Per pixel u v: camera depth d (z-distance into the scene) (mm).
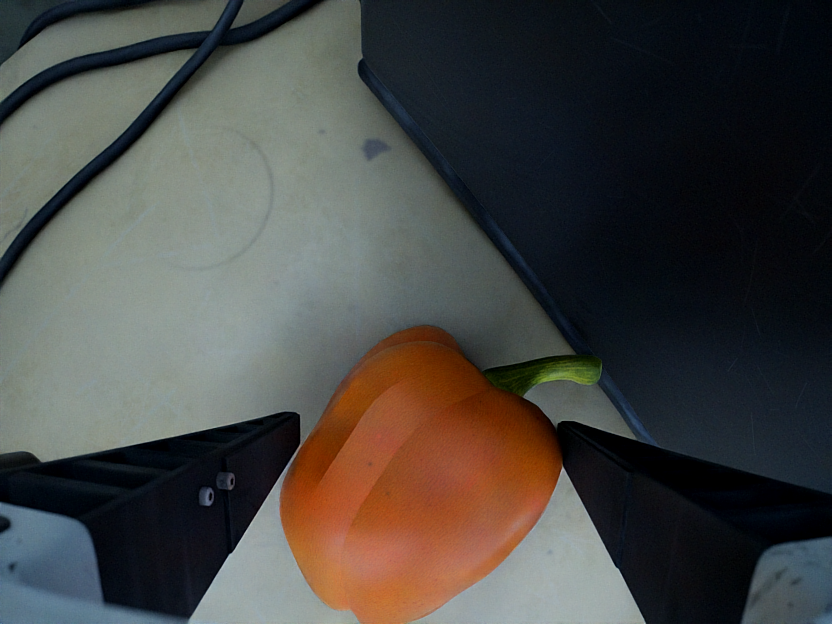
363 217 198
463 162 162
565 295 163
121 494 65
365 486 126
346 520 125
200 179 193
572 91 92
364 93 201
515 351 201
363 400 132
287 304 194
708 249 88
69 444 182
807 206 62
